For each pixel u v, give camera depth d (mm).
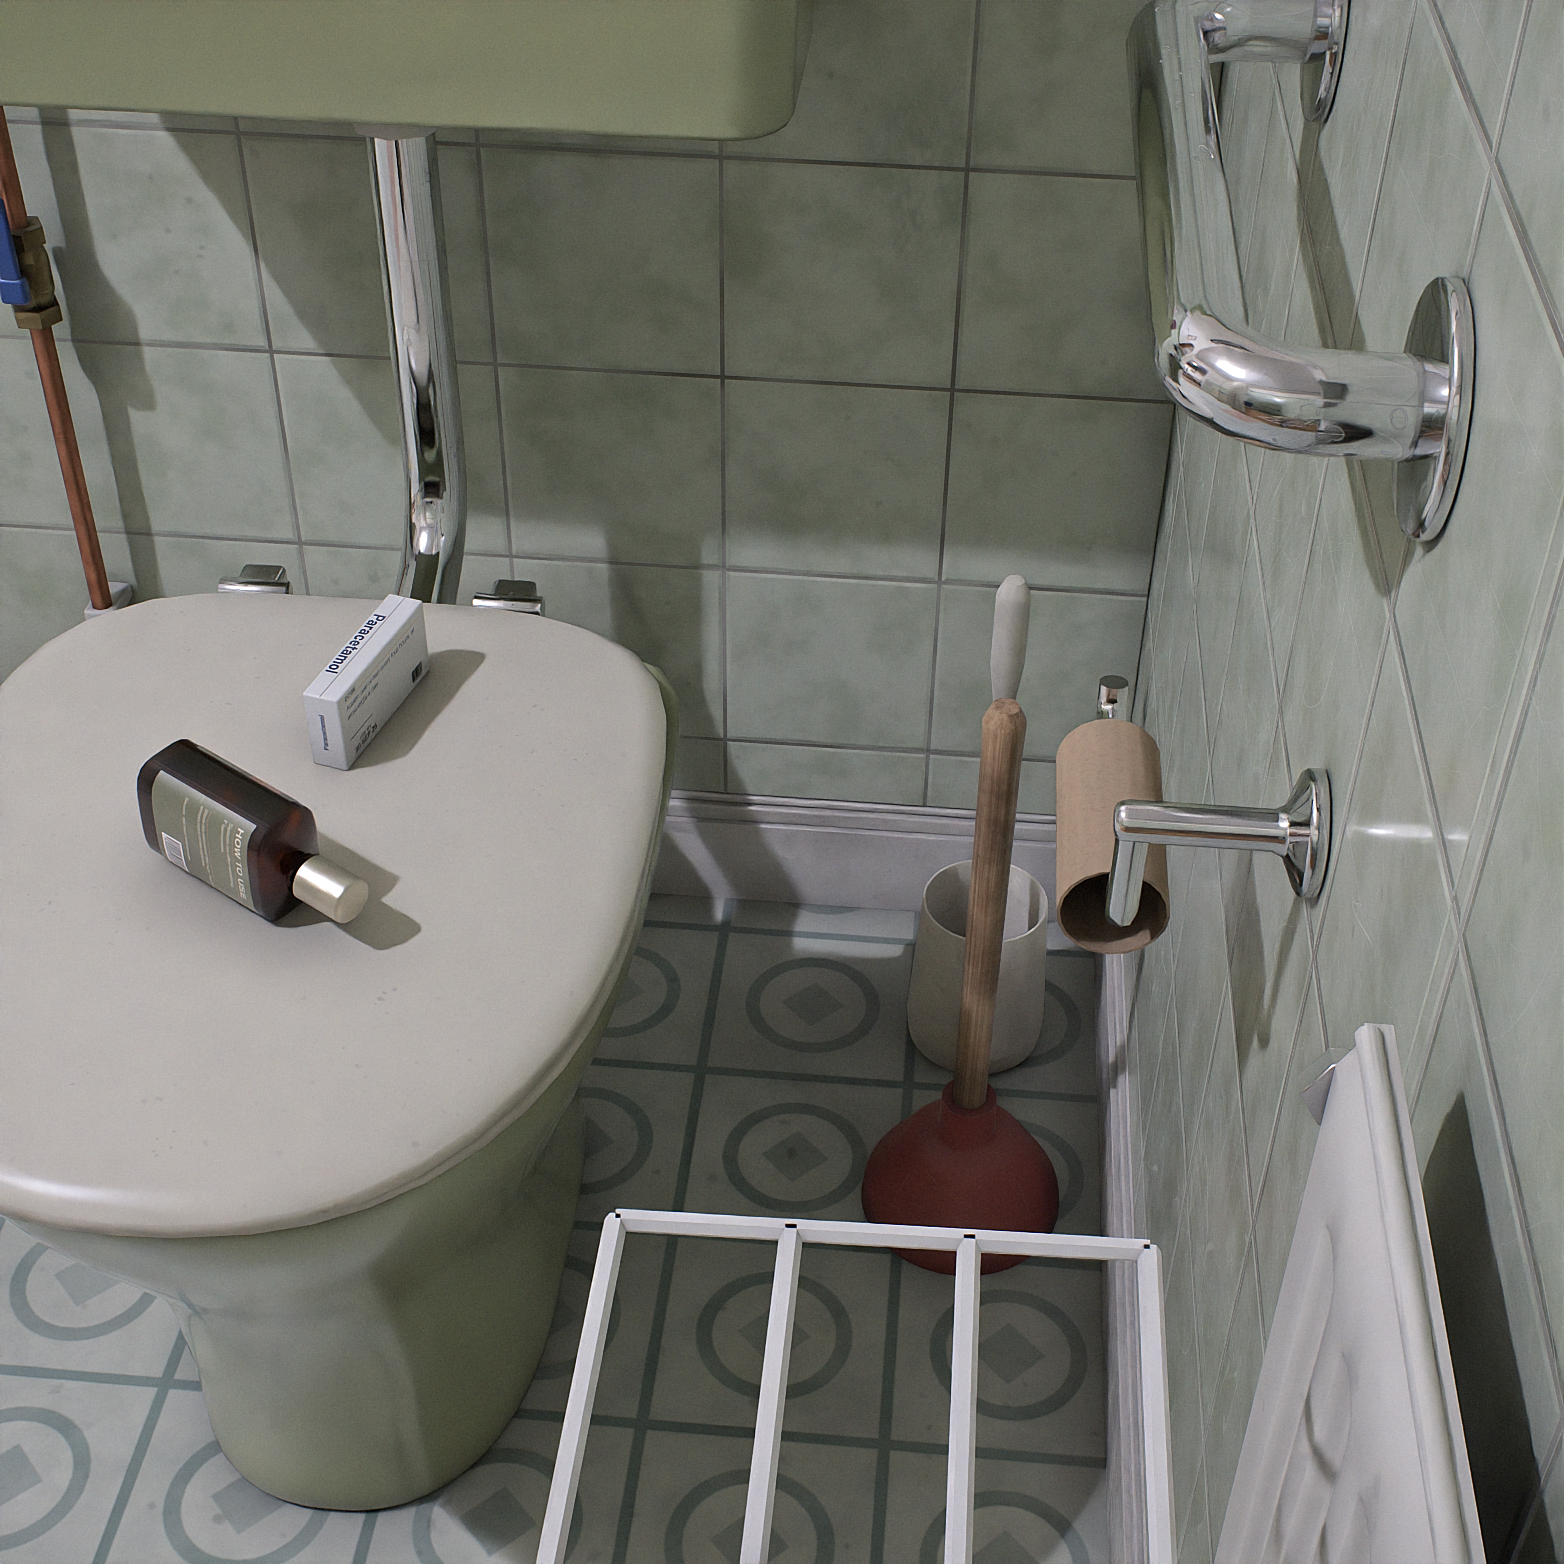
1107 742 919
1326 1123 572
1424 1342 481
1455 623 615
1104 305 1389
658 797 1131
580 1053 1056
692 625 1573
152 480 1536
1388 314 741
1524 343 561
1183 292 674
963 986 1362
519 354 1448
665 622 1574
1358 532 769
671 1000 1636
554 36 1105
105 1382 1366
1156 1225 1230
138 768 1117
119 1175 914
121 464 1530
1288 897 863
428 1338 1205
